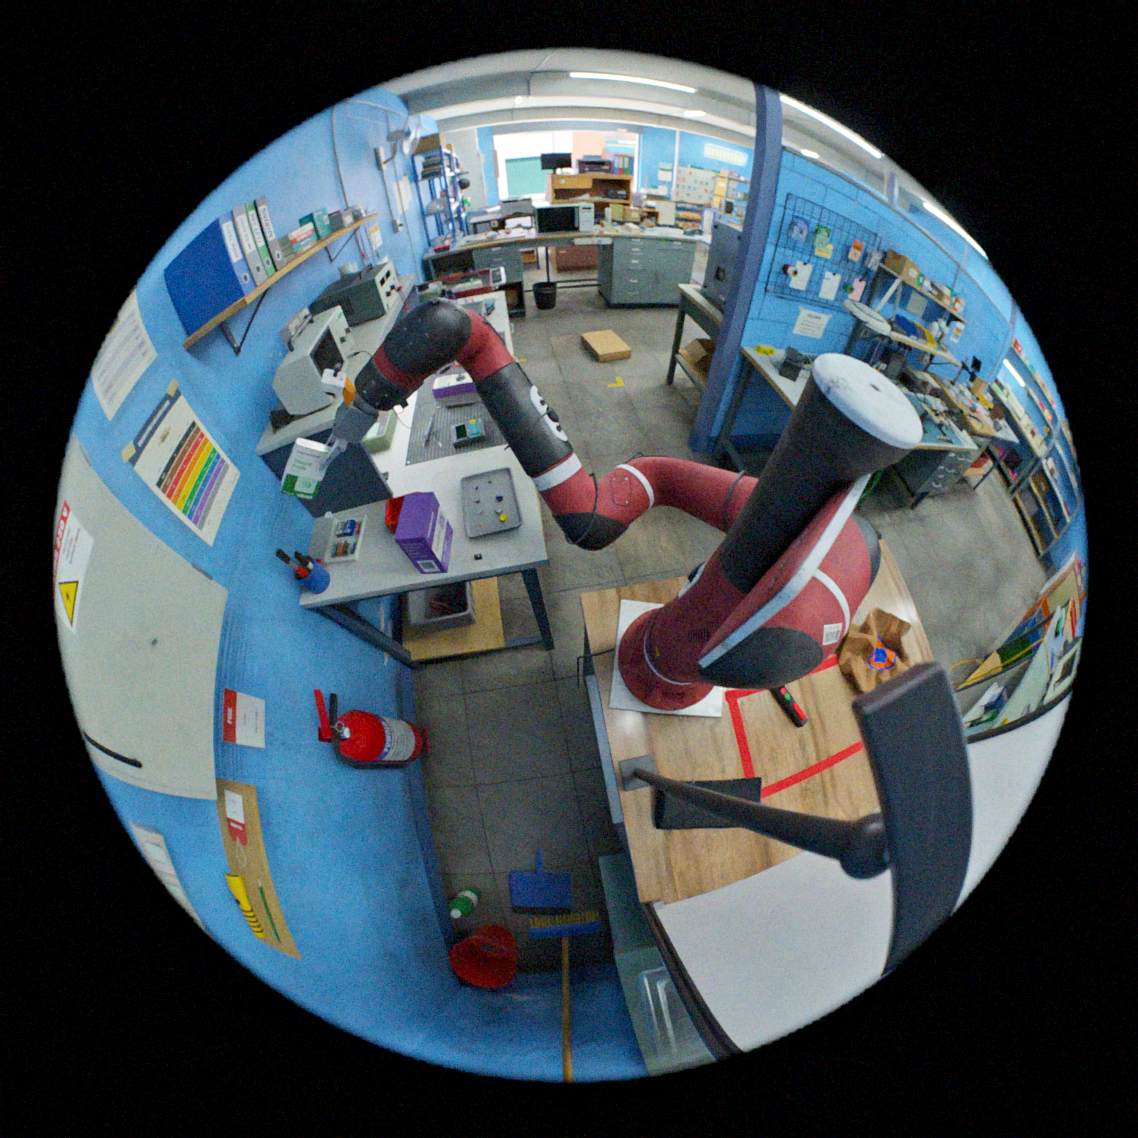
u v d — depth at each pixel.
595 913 1.025
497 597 1.519
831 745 0.581
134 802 0.132
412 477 0.994
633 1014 0.306
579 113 2.485
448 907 1.024
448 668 1.545
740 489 0.519
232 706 0.484
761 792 0.555
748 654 0.352
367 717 0.816
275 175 0.332
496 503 0.932
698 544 1.813
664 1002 0.320
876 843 0.065
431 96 0.978
